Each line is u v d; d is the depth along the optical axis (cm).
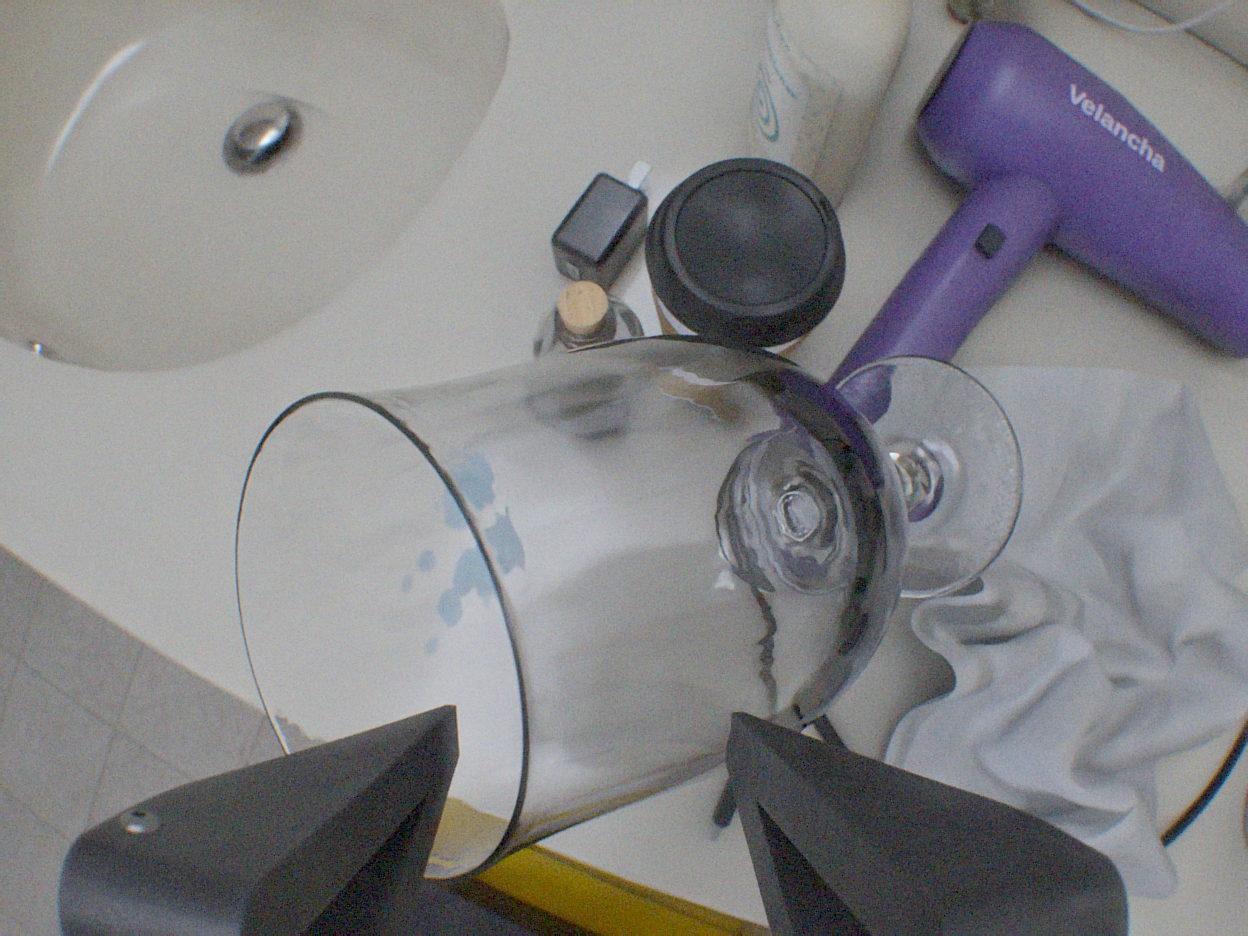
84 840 6.4
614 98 41.5
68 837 111.4
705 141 40.9
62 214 55.8
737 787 13.2
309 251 55.3
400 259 39.6
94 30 55.6
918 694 35.2
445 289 39.2
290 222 56.2
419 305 39.1
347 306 39.2
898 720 34.9
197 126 58.4
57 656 118.3
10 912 107.4
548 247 39.7
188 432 37.8
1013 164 34.2
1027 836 7.7
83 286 54.4
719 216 28.5
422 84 57.1
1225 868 32.6
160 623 35.8
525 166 40.7
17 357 38.9
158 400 38.2
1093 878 6.6
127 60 58.5
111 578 36.3
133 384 38.4
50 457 37.6
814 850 9.6
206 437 37.8
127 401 38.2
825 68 28.9
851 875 8.4
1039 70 32.4
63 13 52.3
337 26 57.3
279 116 57.1
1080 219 34.5
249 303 54.4
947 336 33.9
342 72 58.2
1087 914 6.3
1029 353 38.5
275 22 58.2
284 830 7.7
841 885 8.7
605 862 33.7
